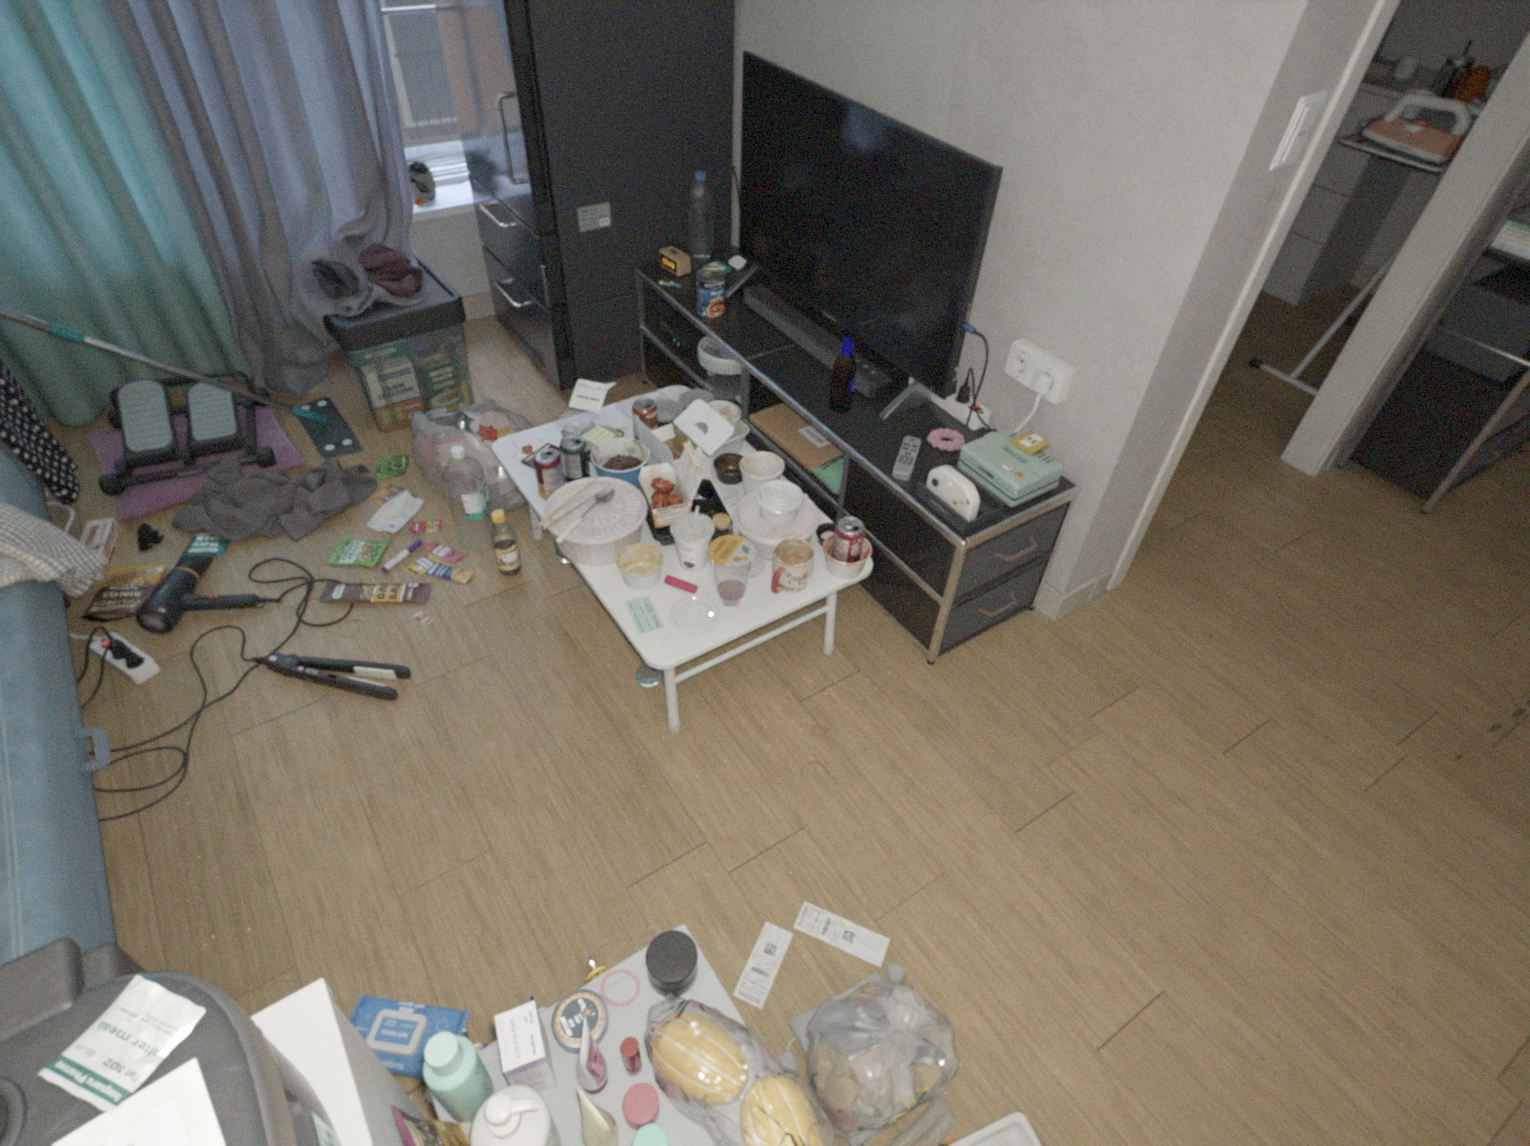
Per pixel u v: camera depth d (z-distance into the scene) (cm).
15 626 163.9
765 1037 156.1
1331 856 187.7
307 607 224.7
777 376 237.4
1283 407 316.8
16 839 133.1
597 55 236.4
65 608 220.2
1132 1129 148.9
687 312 261.0
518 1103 86.5
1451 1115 153.5
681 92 255.6
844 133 214.0
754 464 215.9
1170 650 228.3
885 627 229.3
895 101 214.6
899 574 217.4
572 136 245.4
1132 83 164.1
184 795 185.1
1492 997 168.3
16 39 220.8
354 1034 84.6
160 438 250.1
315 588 229.6
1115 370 189.7
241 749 193.7
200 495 247.6
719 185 281.0
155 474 247.0
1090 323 190.7
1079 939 171.7
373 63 253.8
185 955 162.0
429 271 278.3
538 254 262.5
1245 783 199.8
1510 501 281.9
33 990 54.9
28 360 253.7
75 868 138.2
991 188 183.3
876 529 218.6
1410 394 266.0
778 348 248.2
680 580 190.1
